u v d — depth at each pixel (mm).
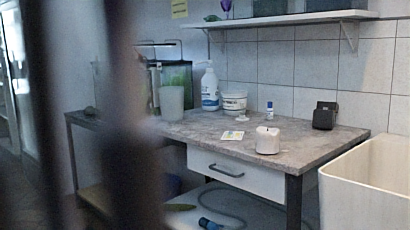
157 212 104
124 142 94
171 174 2111
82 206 2531
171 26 2014
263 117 1508
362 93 1264
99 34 91
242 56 1651
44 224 119
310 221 1453
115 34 90
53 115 112
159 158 102
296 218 965
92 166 2756
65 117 2350
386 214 763
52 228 118
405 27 1125
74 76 2552
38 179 117
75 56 2537
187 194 1745
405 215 733
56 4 2392
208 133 1271
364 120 1276
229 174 1070
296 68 1447
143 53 2277
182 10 1916
